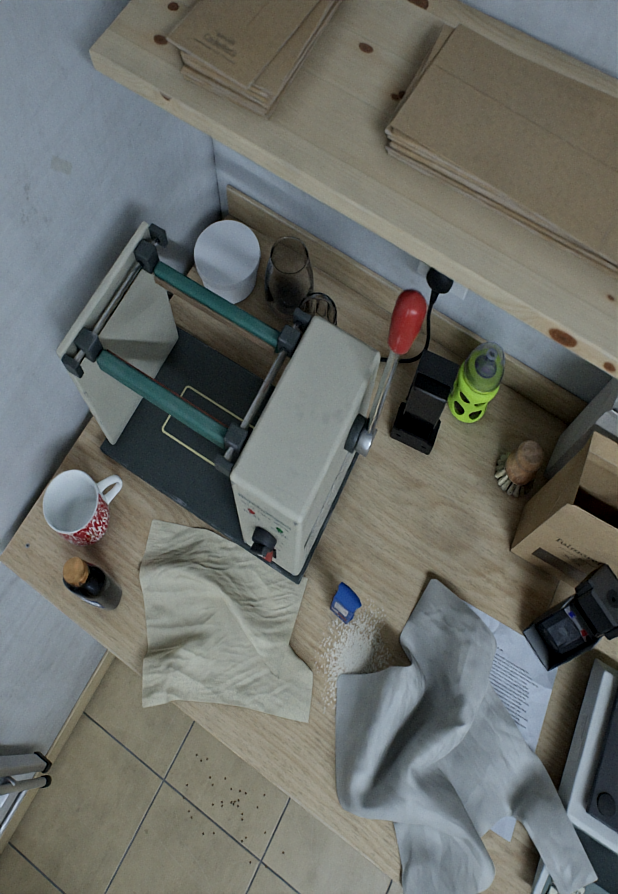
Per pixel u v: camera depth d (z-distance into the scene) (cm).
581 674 90.9
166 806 165.1
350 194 55.8
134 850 161.6
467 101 56.0
